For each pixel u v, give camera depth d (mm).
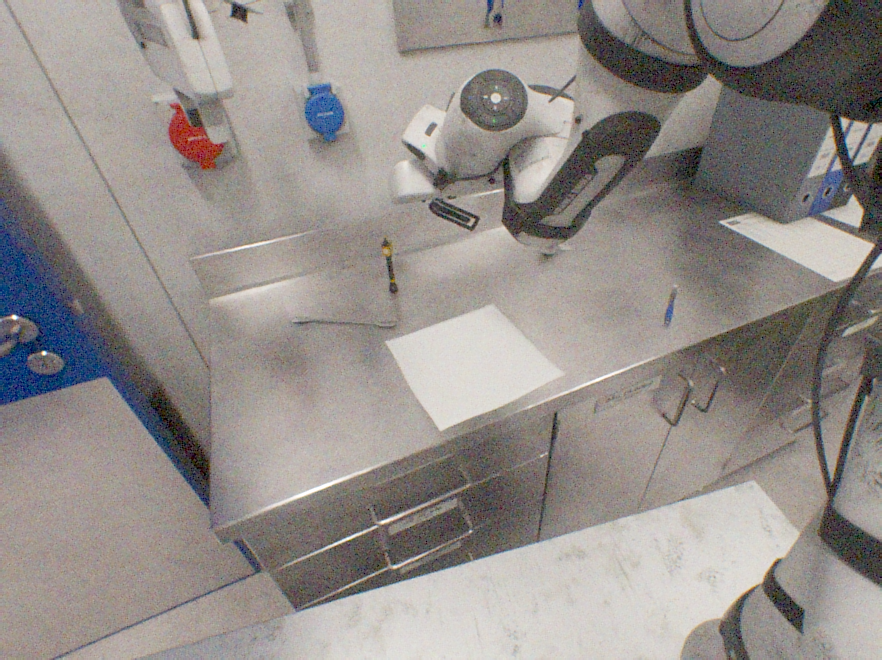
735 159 1156
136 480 993
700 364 899
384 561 831
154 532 1103
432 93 948
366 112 917
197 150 760
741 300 867
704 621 532
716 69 201
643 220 1141
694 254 1004
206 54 376
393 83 907
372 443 644
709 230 1087
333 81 813
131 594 1195
